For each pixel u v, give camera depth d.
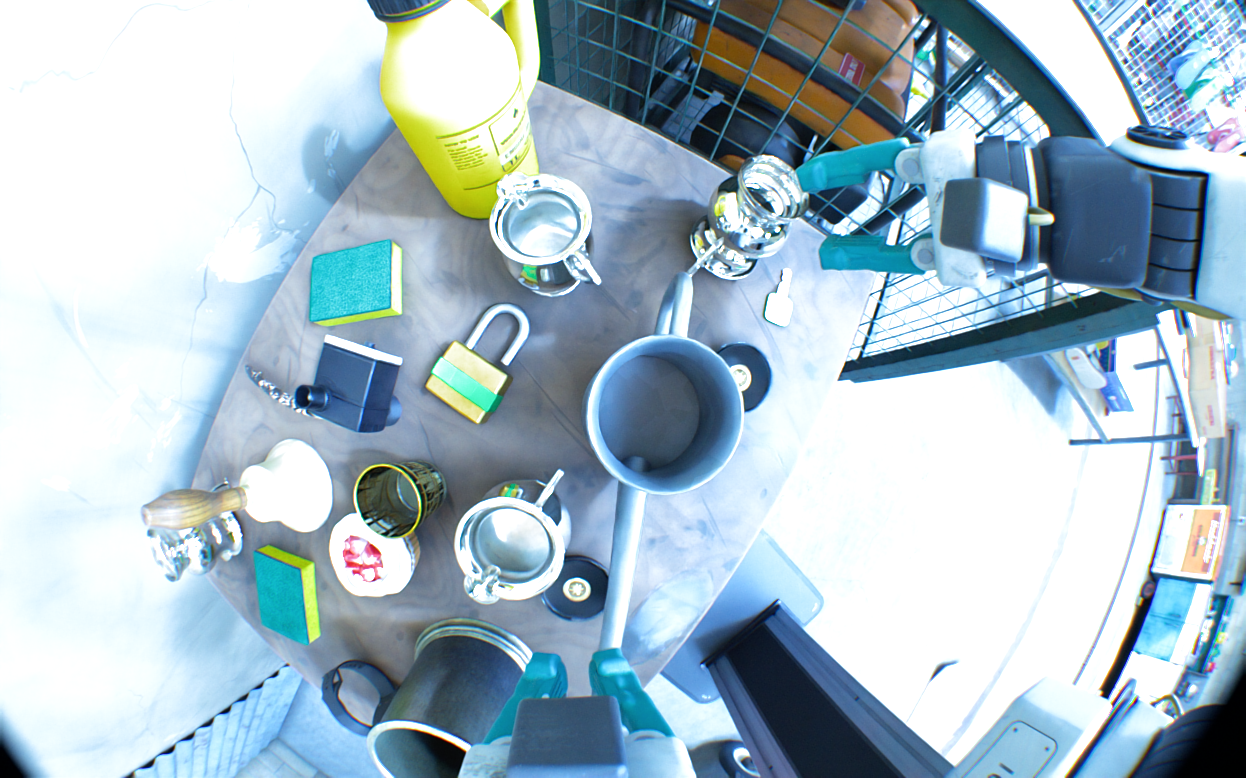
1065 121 0.127
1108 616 0.792
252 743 0.525
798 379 0.299
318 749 0.761
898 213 0.460
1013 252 0.082
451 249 0.312
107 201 0.121
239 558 0.253
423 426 0.286
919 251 0.172
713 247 0.272
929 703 0.834
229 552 0.250
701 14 0.420
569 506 0.278
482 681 0.196
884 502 1.016
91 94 0.075
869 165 0.172
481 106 0.194
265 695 0.578
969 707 0.804
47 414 0.100
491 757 0.079
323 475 0.269
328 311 0.276
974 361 0.419
